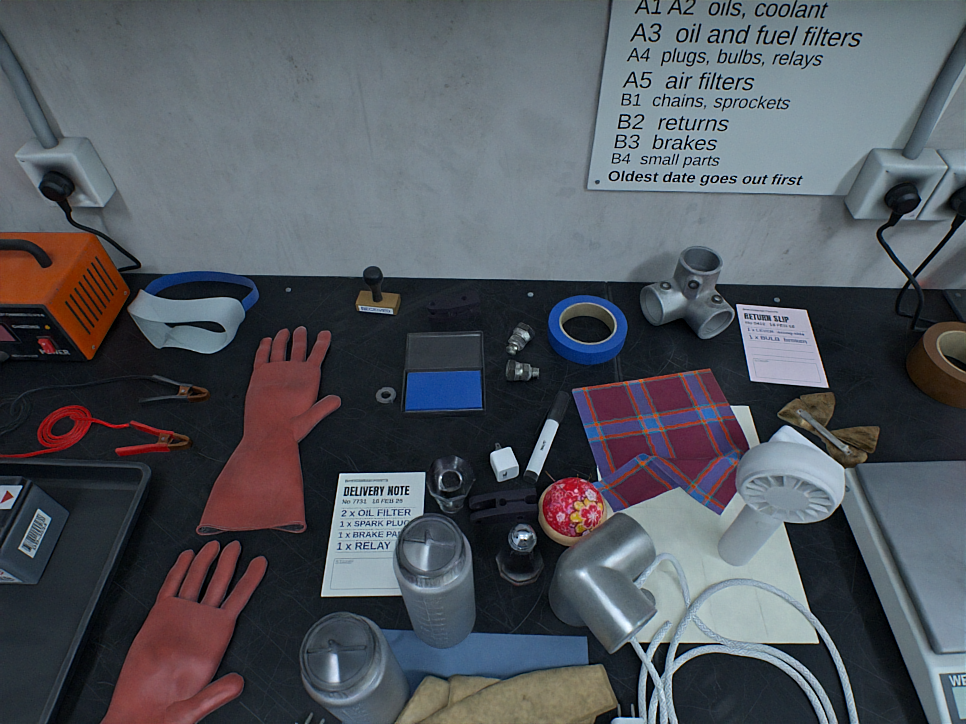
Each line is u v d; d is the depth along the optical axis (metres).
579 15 0.653
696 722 0.563
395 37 0.678
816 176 0.788
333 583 0.649
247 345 0.869
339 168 0.814
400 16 0.660
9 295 0.761
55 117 0.766
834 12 0.633
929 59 0.665
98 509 0.702
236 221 0.889
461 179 0.821
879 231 0.789
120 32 0.681
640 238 0.888
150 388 0.821
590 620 0.550
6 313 0.765
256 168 0.818
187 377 0.832
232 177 0.830
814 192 0.807
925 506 0.634
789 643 0.607
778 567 0.656
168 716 0.557
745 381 0.821
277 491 0.707
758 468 0.526
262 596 0.642
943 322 0.822
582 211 0.855
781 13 0.636
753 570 0.655
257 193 0.849
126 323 0.899
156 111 0.756
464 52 0.689
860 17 0.635
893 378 0.822
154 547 0.676
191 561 0.656
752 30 0.651
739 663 0.596
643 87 0.706
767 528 0.580
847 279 0.934
